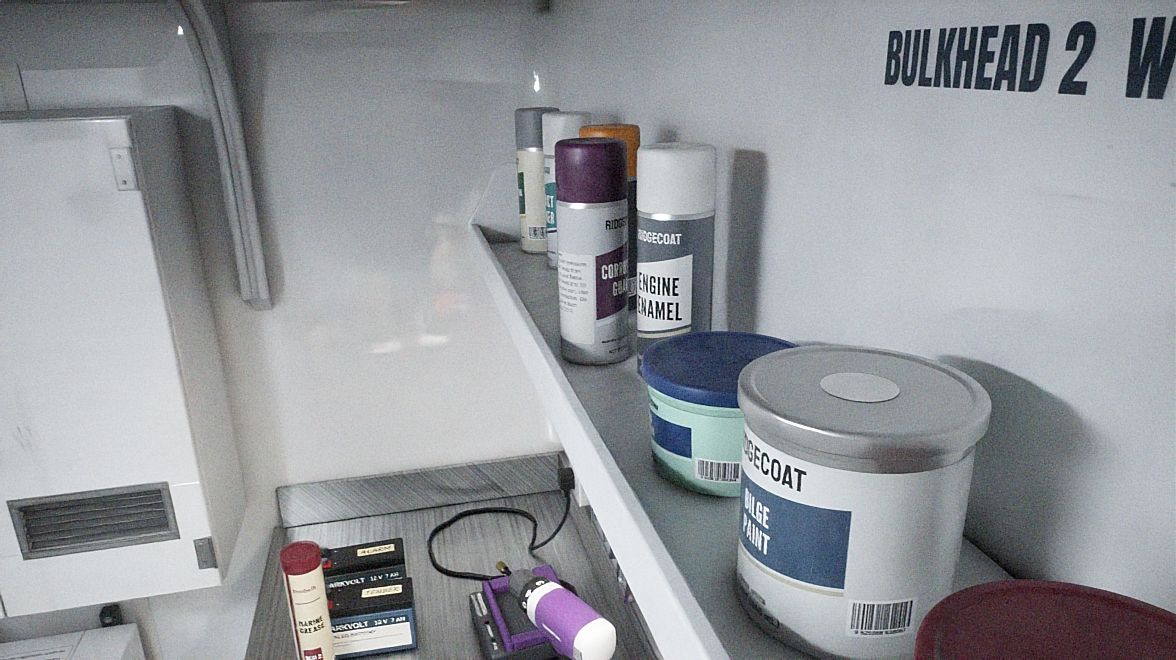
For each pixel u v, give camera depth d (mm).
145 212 1180
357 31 1426
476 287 1624
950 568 378
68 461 1267
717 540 481
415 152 1514
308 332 1577
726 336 591
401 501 1718
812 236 626
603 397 684
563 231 723
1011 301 428
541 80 1514
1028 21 398
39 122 1112
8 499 1265
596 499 526
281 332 1565
